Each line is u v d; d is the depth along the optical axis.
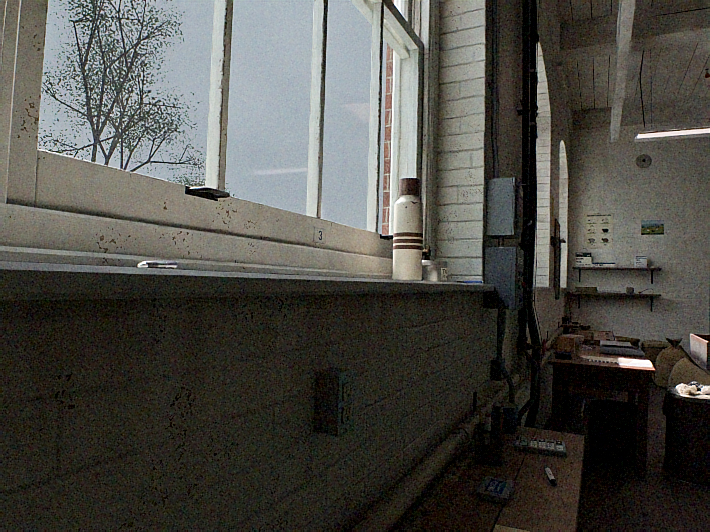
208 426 0.581
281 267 1.017
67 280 0.377
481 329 1.929
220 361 0.599
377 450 1.032
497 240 2.203
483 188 1.938
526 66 2.676
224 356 0.605
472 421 1.572
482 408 1.736
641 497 2.900
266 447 0.684
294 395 0.746
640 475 3.210
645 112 7.006
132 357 0.484
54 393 0.412
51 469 0.409
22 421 0.387
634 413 3.408
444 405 1.480
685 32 4.457
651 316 6.943
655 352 6.506
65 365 0.421
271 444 0.695
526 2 2.685
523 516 1.023
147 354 0.500
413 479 1.086
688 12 4.431
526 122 2.669
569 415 4.648
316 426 0.794
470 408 1.787
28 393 0.392
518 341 2.653
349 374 0.807
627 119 7.117
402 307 1.149
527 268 2.656
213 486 0.589
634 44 4.748
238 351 0.629
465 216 1.967
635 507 2.764
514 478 1.235
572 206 7.500
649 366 3.317
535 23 2.978
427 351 1.323
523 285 1.996
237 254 0.918
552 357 3.675
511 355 2.619
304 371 0.771
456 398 1.605
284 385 0.722
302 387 0.766
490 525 0.982
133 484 0.485
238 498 0.631
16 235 0.562
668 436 3.220
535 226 2.893
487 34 1.979
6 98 0.552
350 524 0.923
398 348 1.131
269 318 0.687
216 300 0.591
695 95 6.619
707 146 6.675
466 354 1.715
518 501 1.096
